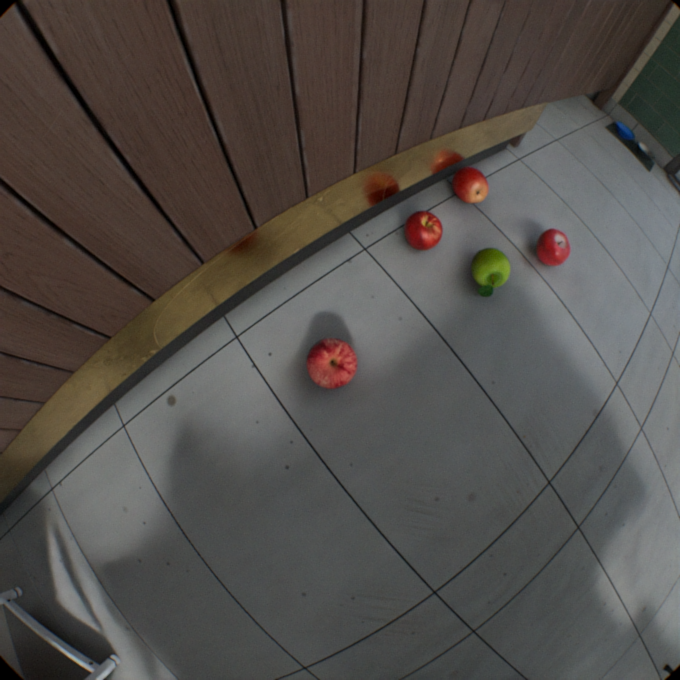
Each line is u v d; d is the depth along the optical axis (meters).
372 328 0.513
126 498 0.413
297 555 0.403
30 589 0.305
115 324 0.286
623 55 0.481
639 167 0.739
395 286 0.536
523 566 0.388
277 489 0.435
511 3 0.186
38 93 0.075
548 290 0.544
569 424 0.465
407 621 0.365
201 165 0.213
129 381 0.447
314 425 0.466
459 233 0.574
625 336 0.519
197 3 0.095
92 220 0.175
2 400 0.200
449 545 0.408
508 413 0.473
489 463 0.448
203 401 0.471
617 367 0.497
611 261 0.578
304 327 0.511
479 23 0.208
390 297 0.530
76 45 0.070
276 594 0.379
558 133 0.730
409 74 0.250
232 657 0.329
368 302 0.526
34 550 0.345
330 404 0.476
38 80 0.069
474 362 0.498
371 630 0.360
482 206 0.600
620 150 0.757
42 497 0.391
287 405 0.474
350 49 0.189
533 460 0.449
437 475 0.444
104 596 0.341
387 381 0.487
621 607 0.326
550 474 0.439
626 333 0.521
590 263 0.571
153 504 0.414
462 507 0.427
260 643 0.344
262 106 0.200
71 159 0.125
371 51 0.200
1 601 0.220
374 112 0.281
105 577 0.356
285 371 0.489
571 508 0.417
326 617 0.368
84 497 0.404
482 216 0.591
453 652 0.337
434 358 0.499
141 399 0.468
